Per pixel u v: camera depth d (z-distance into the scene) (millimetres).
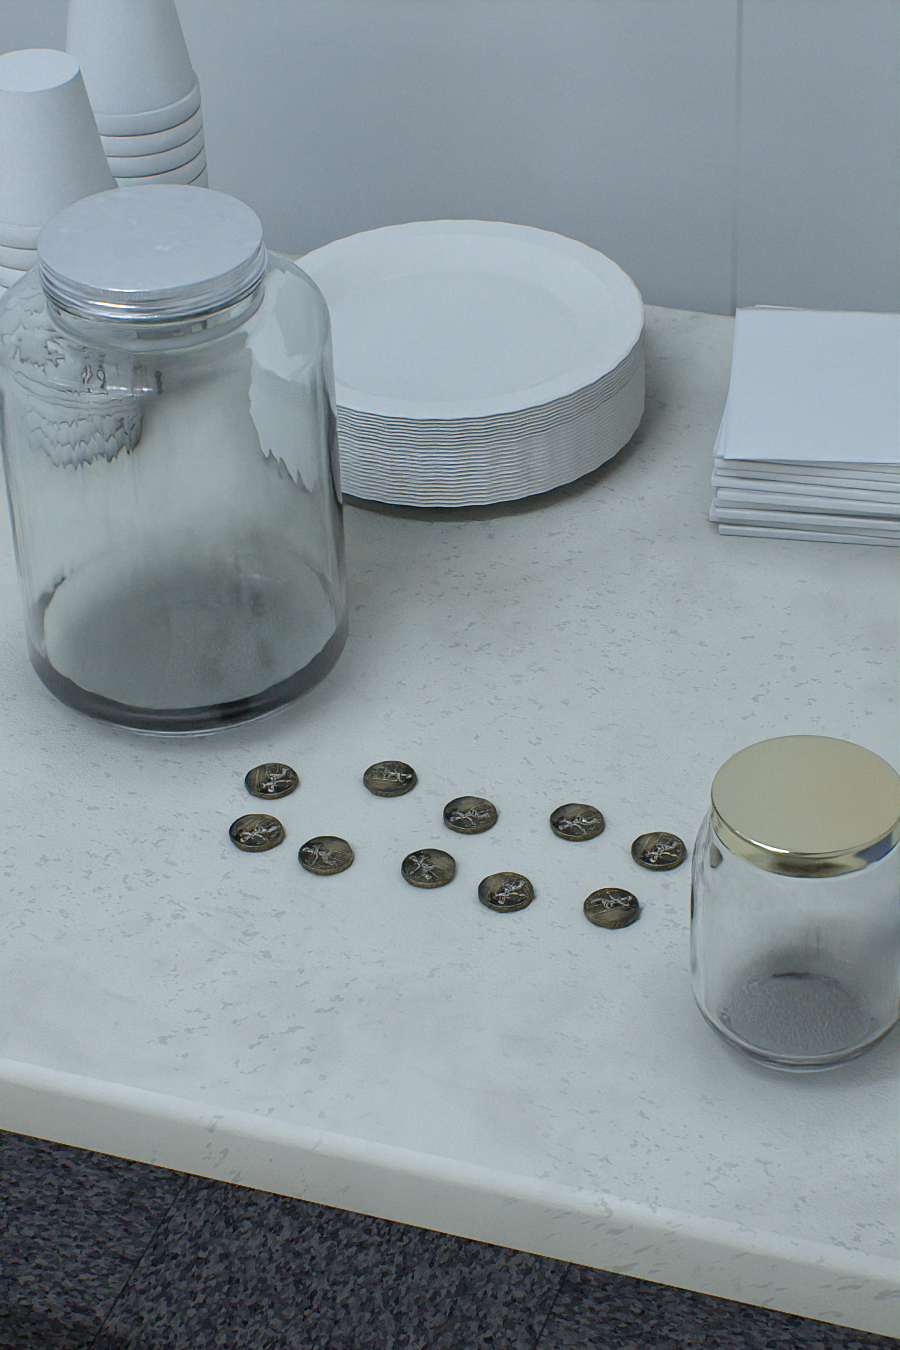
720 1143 1427
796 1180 1407
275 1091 1463
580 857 1590
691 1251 1396
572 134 2143
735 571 1785
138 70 1893
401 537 1823
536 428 1805
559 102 2132
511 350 1871
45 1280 2376
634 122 2122
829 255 2130
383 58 2158
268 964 1533
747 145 2104
